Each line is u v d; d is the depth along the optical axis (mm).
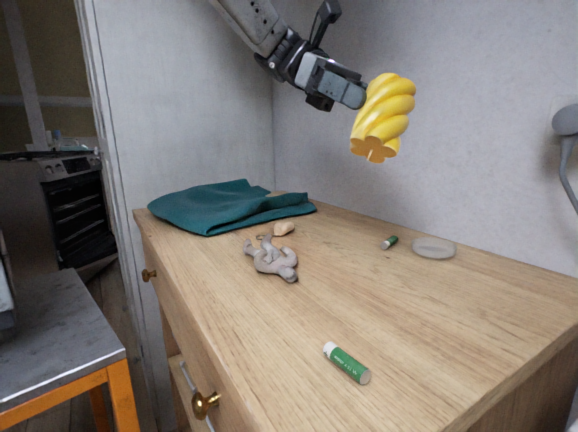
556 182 474
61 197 2604
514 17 486
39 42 3250
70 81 3748
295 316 382
